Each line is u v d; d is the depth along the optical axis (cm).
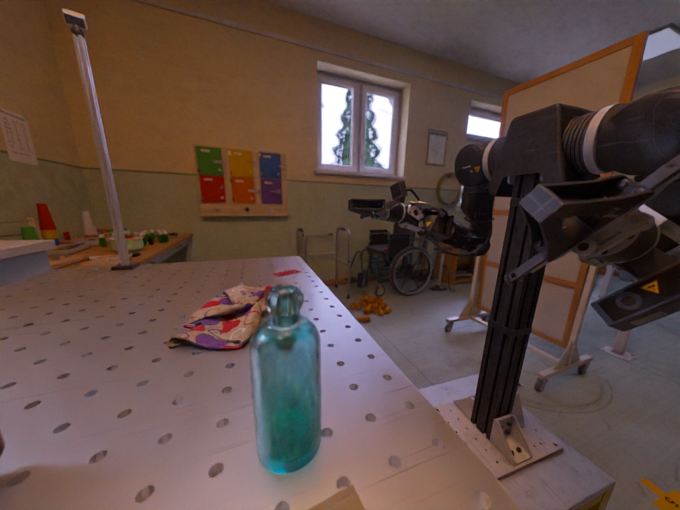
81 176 203.0
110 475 20.9
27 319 47.2
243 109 237.5
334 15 238.7
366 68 272.0
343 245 312.3
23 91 154.7
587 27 246.3
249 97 237.1
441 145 331.9
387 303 263.6
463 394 76.1
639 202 18.8
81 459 22.1
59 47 184.3
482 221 64.4
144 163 218.9
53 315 49.1
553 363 167.4
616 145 34.8
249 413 27.4
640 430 117.6
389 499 19.7
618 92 116.6
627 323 23.8
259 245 273.2
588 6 221.0
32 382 31.2
